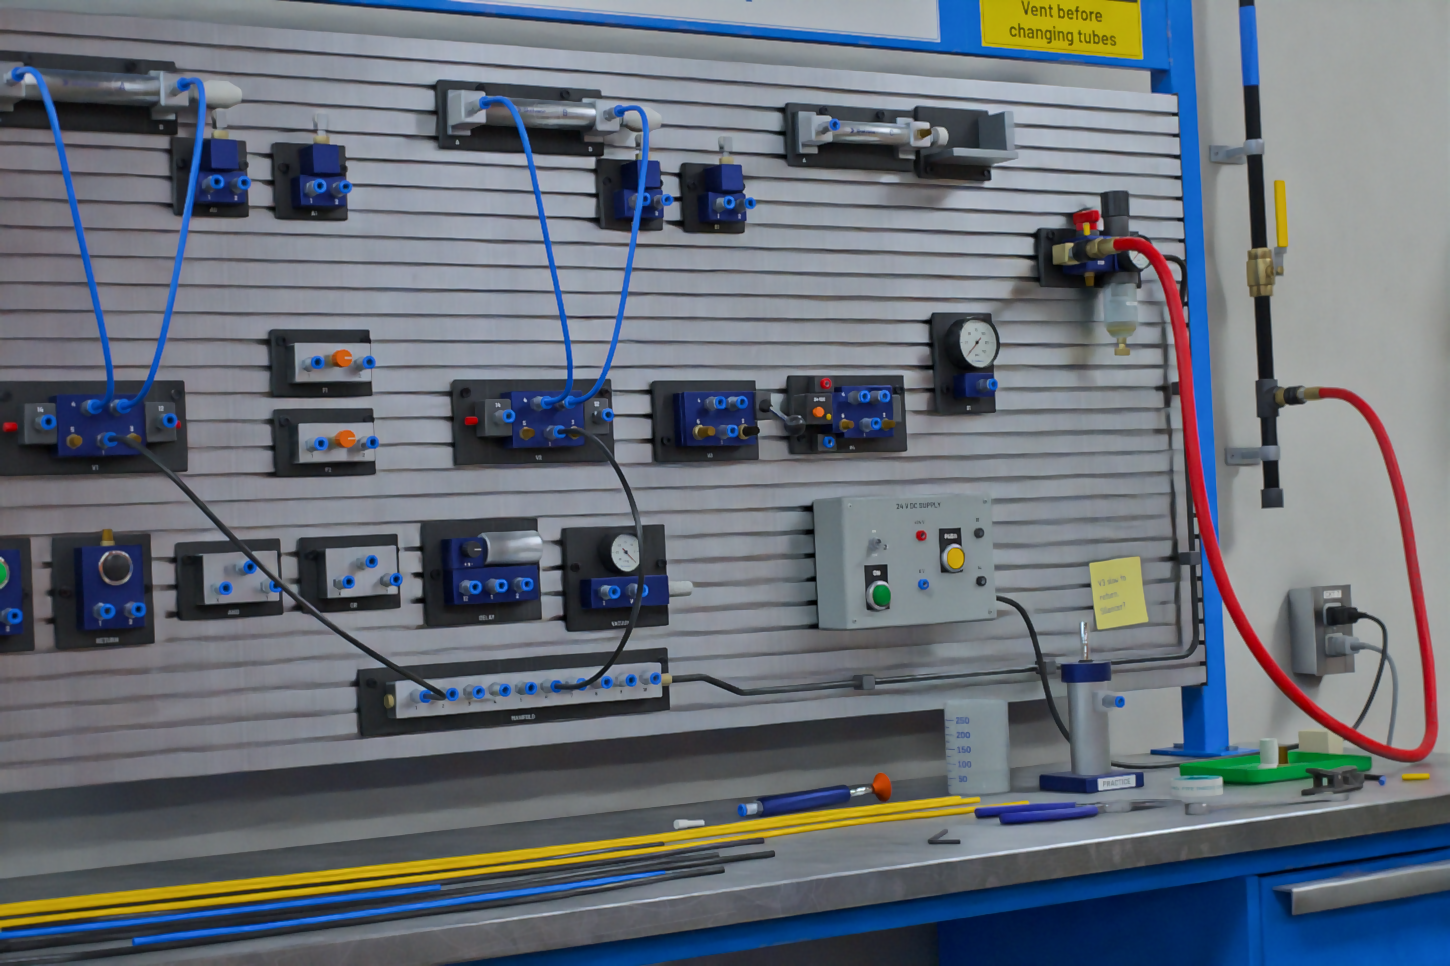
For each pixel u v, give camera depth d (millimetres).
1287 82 3319
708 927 2061
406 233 2440
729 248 2648
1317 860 2430
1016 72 3074
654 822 2532
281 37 2379
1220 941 2404
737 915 2029
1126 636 2904
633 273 2574
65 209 2261
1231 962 2392
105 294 2277
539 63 2526
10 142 2246
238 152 2343
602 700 2496
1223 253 3244
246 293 2349
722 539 2617
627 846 2296
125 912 2021
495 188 2494
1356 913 2445
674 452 2581
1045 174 2871
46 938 1891
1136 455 2937
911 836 2314
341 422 2386
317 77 2400
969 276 2817
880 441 2720
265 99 2368
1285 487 3284
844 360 2710
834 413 2661
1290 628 3277
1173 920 2459
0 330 2225
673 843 2345
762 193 2663
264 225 2362
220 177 2283
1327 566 3318
